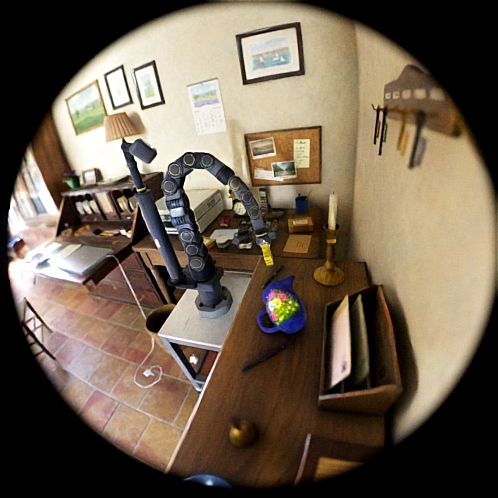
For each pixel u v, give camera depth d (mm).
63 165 1746
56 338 1660
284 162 1285
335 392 426
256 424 403
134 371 1366
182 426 1056
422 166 348
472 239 210
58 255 1340
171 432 1030
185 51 1087
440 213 289
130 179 1449
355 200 1220
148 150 587
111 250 1233
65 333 1706
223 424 409
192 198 1372
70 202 1757
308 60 977
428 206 329
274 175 1347
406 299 410
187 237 740
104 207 1662
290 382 468
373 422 367
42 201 1848
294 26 892
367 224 857
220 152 1380
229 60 1068
